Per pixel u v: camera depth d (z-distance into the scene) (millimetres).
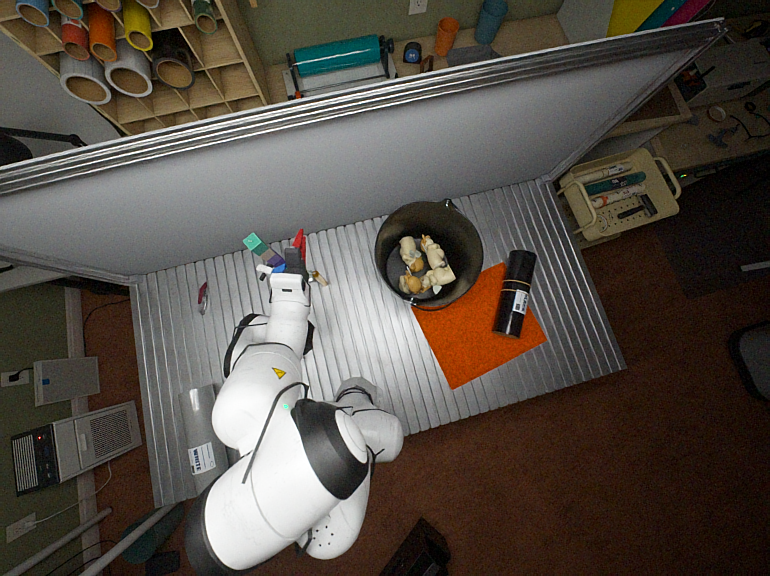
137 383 1715
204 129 488
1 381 1321
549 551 1590
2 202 531
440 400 971
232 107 981
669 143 1260
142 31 632
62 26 628
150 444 926
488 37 1107
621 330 1838
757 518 1640
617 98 738
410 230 1017
